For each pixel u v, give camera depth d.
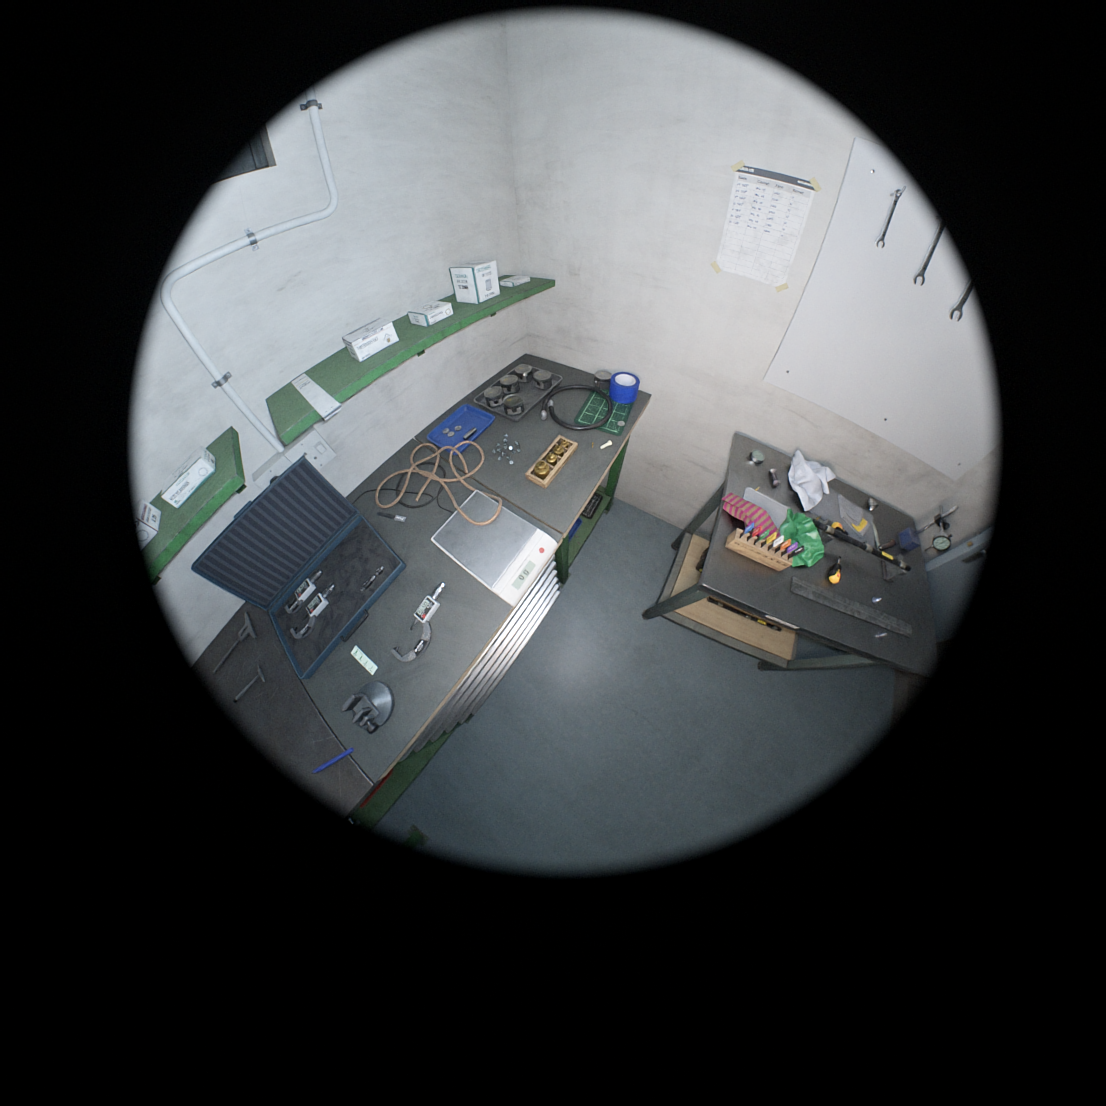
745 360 0.750
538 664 1.057
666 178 0.519
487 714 0.878
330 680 0.352
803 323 0.551
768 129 0.307
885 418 0.519
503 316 1.017
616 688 0.971
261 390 0.394
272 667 0.329
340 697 0.333
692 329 0.791
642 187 0.567
